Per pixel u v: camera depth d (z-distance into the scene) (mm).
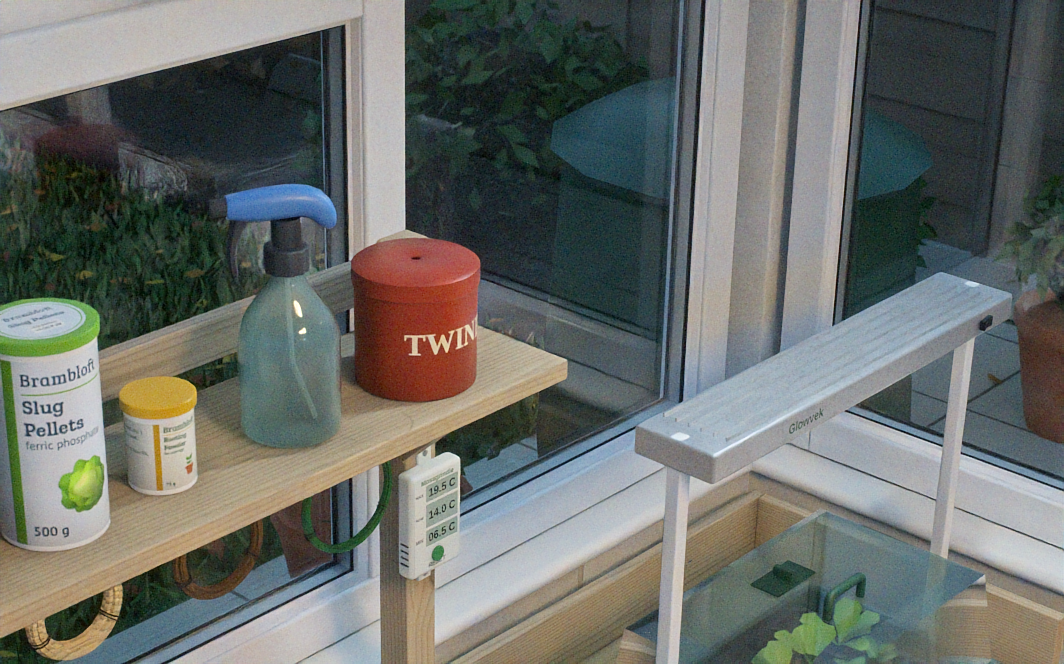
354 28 1830
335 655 2033
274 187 1520
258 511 1501
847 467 2433
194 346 1629
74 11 1603
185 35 1671
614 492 2353
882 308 2017
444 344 1639
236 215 1509
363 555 2056
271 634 1972
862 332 1950
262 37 1736
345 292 1745
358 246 1917
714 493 2434
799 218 2370
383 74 1861
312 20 1774
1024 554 2241
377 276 1621
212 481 1521
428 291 1613
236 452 1567
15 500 1406
